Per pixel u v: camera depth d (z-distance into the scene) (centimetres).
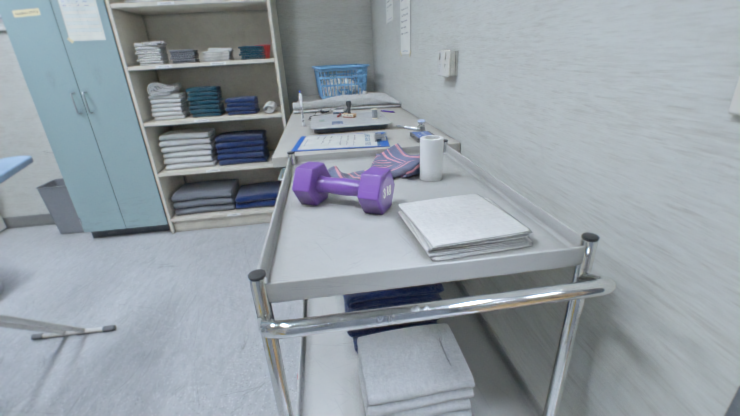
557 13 64.1
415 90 166.4
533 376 84.8
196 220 272.5
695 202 42.8
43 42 213.2
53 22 210.1
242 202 274.8
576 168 63.3
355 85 242.9
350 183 70.5
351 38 275.9
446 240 52.6
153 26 254.5
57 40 213.8
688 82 42.2
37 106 225.8
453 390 66.3
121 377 146.7
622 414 57.6
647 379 52.1
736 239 38.6
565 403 73.0
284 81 269.0
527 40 74.2
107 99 230.0
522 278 85.8
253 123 289.7
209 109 249.0
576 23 59.6
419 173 90.2
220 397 136.1
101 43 217.7
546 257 49.5
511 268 49.4
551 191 71.2
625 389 56.5
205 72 270.7
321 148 116.2
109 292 203.5
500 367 80.4
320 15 267.0
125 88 229.1
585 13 57.4
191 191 272.5
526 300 41.7
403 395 63.2
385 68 235.6
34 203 290.3
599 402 62.8
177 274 218.1
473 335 89.9
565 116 64.9
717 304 41.2
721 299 40.7
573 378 69.6
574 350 68.6
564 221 68.1
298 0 261.3
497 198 73.9
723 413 41.5
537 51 71.2
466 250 53.7
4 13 204.9
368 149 113.6
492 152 95.2
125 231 272.3
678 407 47.4
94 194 251.9
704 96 40.5
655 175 47.9
